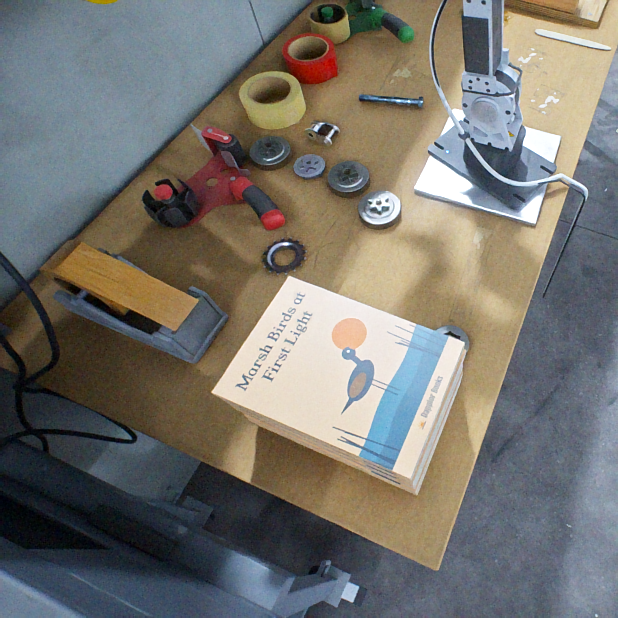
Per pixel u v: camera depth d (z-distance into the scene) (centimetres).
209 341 68.3
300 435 53.6
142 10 78.1
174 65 87.4
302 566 129.6
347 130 93.1
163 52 84.4
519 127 81.7
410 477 47.1
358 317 56.0
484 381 67.9
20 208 70.5
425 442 49.6
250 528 133.8
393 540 57.2
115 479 109.4
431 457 61.9
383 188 85.8
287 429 53.6
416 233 80.9
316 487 59.9
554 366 162.2
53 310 71.0
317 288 57.8
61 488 67.5
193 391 65.6
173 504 113.0
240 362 52.6
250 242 78.7
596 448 148.7
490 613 125.8
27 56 64.8
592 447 148.8
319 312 56.1
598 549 134.4
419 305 73.8
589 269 183.3
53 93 69.5
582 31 113.6
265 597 61.8
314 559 130.5
